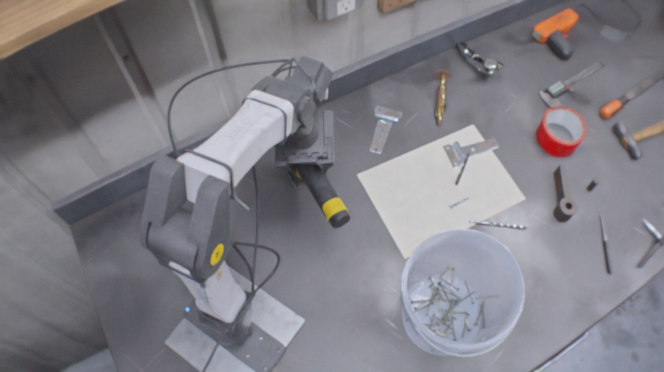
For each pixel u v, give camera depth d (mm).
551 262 971
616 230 998
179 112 998
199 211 540
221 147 589
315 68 765
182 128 1042
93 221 1038
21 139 829
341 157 1098
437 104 1140
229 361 884
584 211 1021
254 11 886
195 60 909
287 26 971
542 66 1212
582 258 972
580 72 1203
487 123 1132
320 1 883
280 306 932
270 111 655
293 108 682
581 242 988
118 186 1018
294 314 924
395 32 1141
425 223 1019
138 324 932
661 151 1088
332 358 897
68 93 811
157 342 915
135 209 1049
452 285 941
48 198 993
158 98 937
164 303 951
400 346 904
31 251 1093
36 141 853
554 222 1012
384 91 1180
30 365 1567
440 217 1024
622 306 1799
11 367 1507
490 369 877
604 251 977
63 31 712
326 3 876
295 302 949
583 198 1036
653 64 1218
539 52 1234
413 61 1201
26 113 792
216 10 841
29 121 809
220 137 602
